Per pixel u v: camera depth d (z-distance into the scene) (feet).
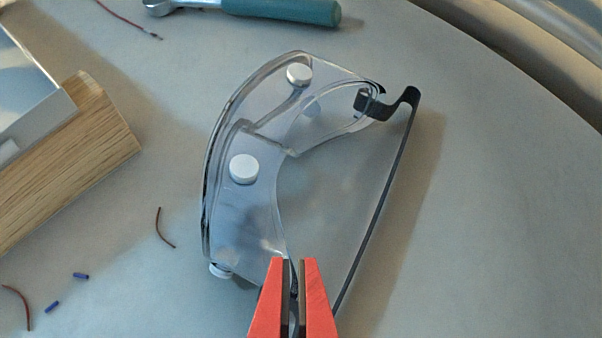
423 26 0.797
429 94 0.743
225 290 0.797
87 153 0.923
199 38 1.058
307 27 0.931
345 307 0.700
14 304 0.983
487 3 0.717
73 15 1.368
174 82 1.028
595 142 0.545
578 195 0.549
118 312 0.869
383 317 0.668
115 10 1.273
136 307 0.857
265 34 0.974
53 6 1.466
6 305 0.991
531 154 0.612
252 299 0.772
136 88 1.073
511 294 0.579
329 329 0.344
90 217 0.977
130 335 0.843
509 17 0.684
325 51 0.884
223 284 0.802
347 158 0.779
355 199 0.749
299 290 0.398
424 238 0.674
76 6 1.391
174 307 0.826
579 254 0.529
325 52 0.883
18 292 0.976
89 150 0.919
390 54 0.811
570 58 0.591
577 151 0.563
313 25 0.926
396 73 0.790
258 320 0.371
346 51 0.861
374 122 0.778
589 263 0.516
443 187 0.681
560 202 0.566
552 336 0.526
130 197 0.951
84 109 0.830
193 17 1.104
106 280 0.905
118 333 0.855
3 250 1.032
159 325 0.827
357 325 0.683
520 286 0.574
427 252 0.665
